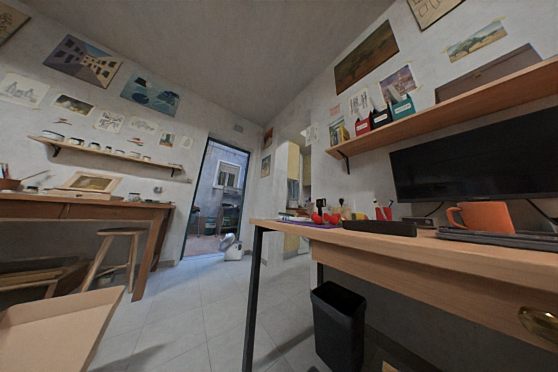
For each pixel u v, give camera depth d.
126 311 0.792
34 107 1.024
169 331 0.690
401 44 0.896
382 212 0.584
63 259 0.932
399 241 0.211
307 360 0.594
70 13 1.110
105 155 1.240
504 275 0.130
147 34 1.268
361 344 0.582
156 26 1.207
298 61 1.494
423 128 0.666
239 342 0.665
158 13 1.118
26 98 1.003
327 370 0.555
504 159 0.414
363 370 0.557
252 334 0.565
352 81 1.171
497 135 0.433
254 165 2.524
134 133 1.444
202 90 1.929
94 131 1.239
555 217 0.392
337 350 0.546
